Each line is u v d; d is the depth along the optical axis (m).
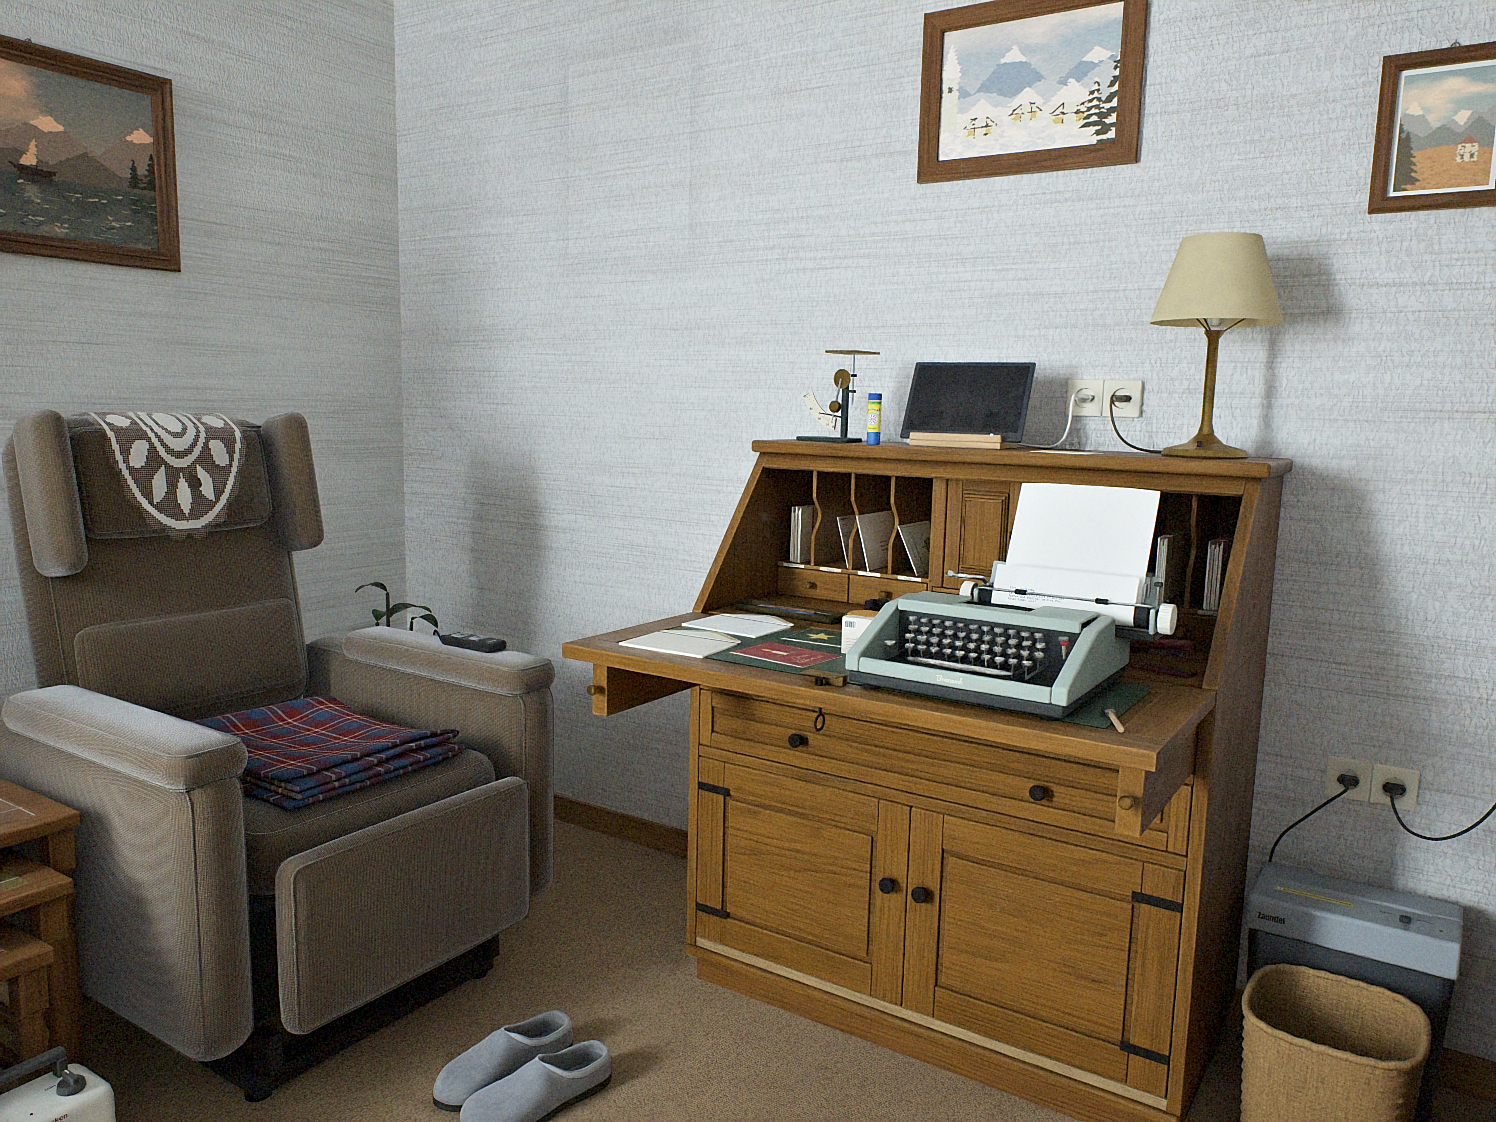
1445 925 1.764
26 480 1.963
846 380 2.221
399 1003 2.019
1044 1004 1.794
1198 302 1.777
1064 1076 1.788
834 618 2.006
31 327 2.387
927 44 2.219
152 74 2.530
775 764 2.036
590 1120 1.776
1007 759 1.782
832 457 2.156
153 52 2.544
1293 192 1.908
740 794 2.087
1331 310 1.896
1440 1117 1.836
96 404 2.515
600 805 2.968
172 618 2.165
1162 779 1.445
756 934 2.102
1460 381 1.805
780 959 2.077
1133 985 1.715
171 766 1.570
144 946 1.671
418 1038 1.992
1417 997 1.744
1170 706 1.501
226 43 2.686
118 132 2.493
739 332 2.563
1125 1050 1.725
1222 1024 2.071
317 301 2.964
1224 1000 1.975
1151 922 1.682
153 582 2.146
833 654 1.761
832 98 2.369
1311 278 1.907
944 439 2.080
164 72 2.569
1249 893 1.872
